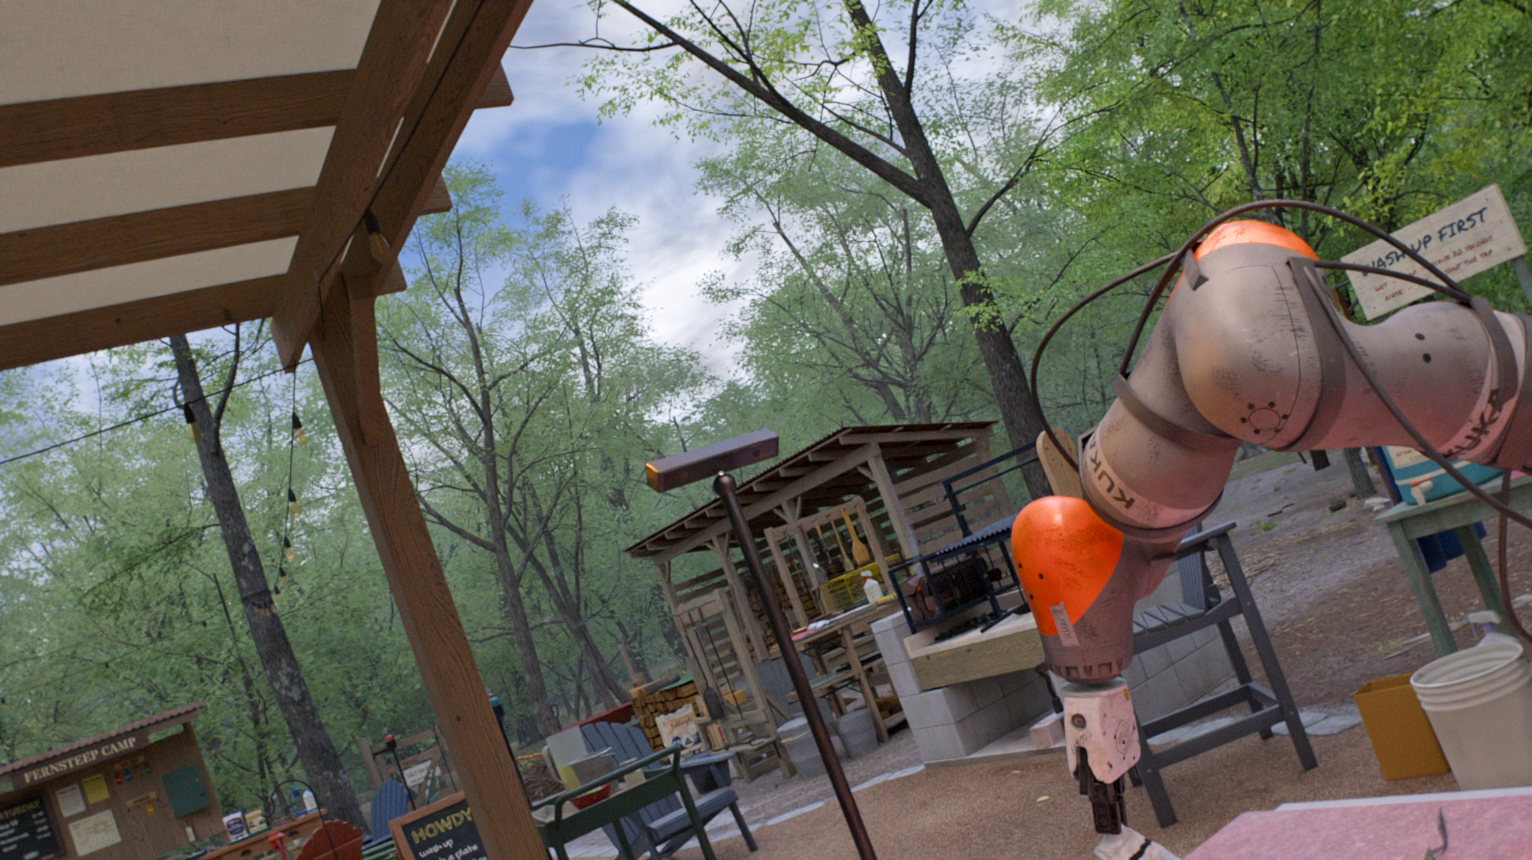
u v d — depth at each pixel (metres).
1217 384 0.930
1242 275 0.942
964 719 6.234
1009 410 10.490
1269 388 0.904
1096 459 1.131
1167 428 1.060
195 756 11.752
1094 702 1.261
